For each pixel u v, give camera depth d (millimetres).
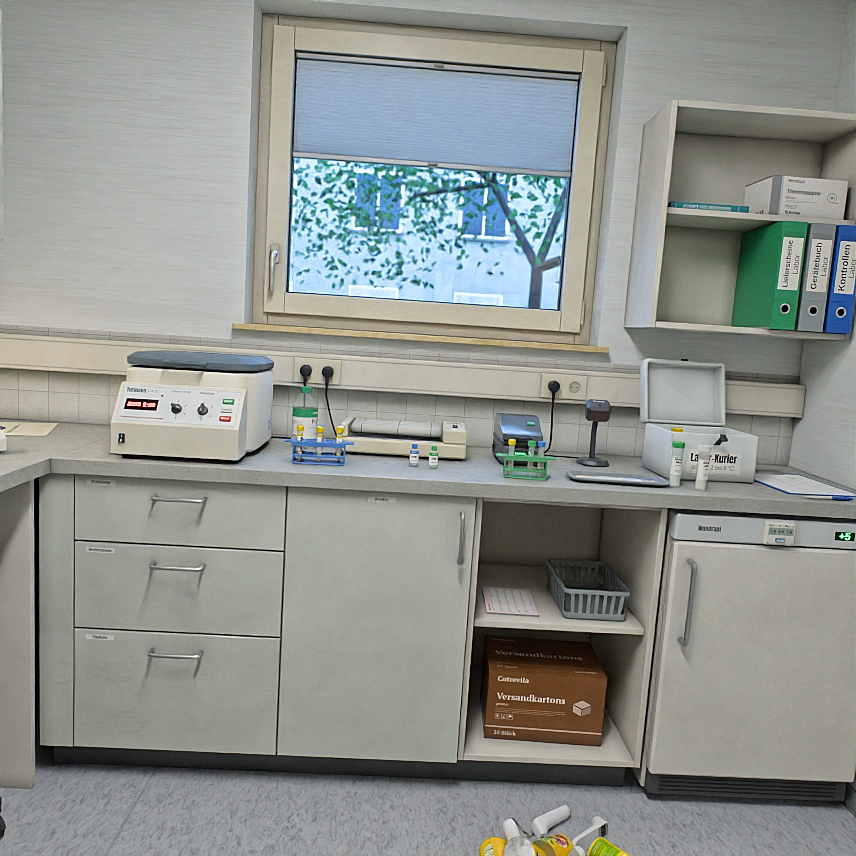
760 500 1919
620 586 2137
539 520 2519
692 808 2045
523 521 2518
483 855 1731
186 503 1897
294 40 2416
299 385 2401
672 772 2019
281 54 2417
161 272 2402
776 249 2176
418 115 2469
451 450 2177
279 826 1862
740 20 2352
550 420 2496
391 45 2424
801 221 2199
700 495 1918
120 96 2327
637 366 2481
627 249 2436
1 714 1914
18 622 1883
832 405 2305
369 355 2450
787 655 1984
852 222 2204
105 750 2062
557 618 2059
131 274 2400
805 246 2176
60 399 2439
